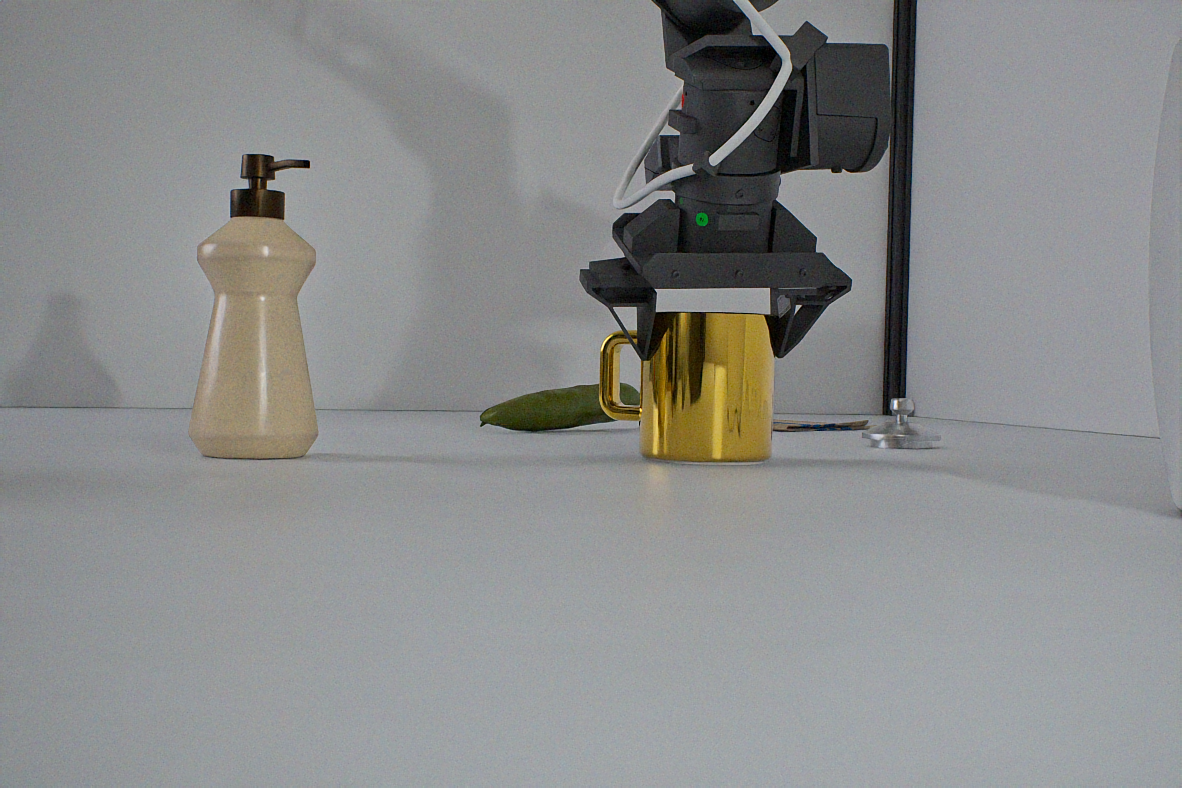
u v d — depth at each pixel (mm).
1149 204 1313
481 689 271
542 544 480
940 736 245
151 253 1445
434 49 1531
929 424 1484
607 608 361
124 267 1437
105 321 1433
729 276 819
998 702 270
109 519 522
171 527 503
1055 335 1440
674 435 852
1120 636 339
